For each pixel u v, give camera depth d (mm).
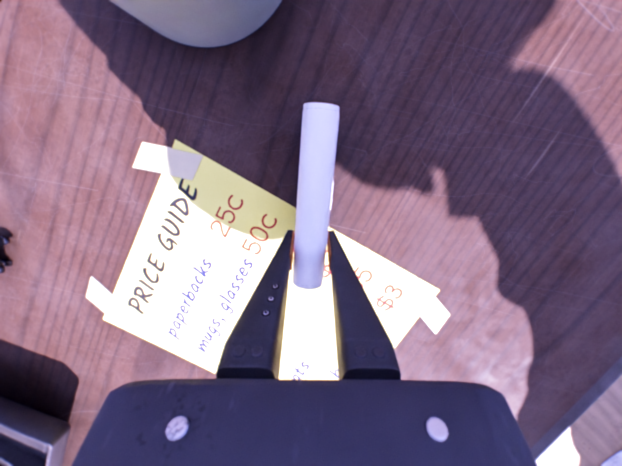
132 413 78
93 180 243
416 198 236
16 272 271
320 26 206
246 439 73
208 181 239
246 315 116
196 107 224
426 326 268
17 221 257
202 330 280
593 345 266
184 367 293
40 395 311
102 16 210
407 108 218
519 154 224
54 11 210
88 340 289
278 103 221
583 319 260
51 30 214
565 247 242
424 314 265
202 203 245
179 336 283
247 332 108
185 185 241
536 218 237
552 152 222
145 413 78
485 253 247
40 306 280
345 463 69
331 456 71
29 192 249
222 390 84
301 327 274
